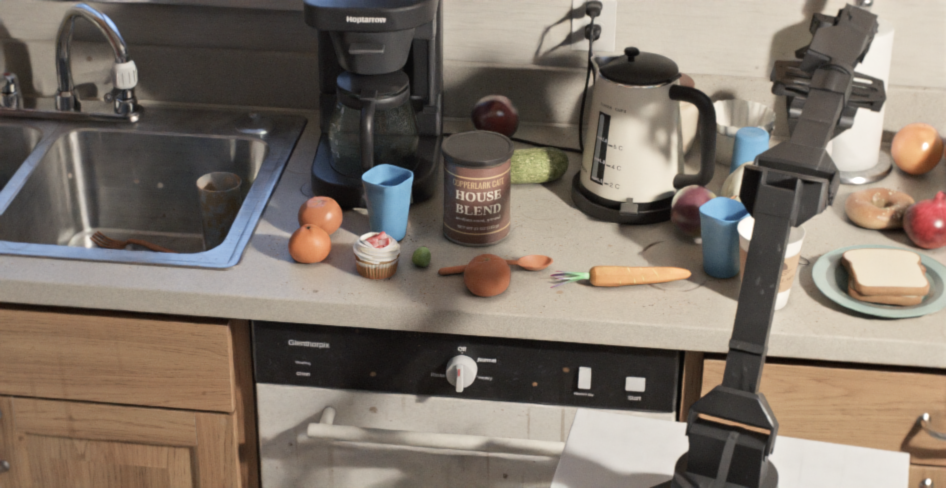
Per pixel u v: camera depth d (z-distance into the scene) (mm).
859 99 2370
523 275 2562
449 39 2976
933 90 2888
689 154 2907
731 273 2547
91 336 2601
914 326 2442
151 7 3018
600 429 2361
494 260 2493
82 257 2596
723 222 2496
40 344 2620
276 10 2991
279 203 2754
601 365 2515
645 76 2627
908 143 2802
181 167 2990
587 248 2632
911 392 2470
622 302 2497
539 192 2788
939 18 2850
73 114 3000
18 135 3004
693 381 2530
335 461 2658
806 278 2556
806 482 2259
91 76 3070
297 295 2511
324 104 2842
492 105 2866
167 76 3051
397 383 2574
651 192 2684
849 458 2304
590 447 2325
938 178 2834
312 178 2753
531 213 2727
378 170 2644
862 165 2824
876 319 2458
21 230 2803
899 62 2893
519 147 2927
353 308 2495
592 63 2845
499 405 2574
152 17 3026
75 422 2679
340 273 2566
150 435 2672
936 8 2843
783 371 2480
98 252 2613
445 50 2986
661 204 2700
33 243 2853
